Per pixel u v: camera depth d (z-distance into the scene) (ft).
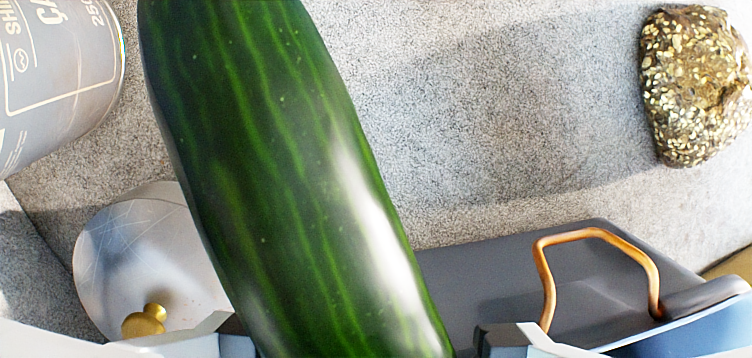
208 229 0.237
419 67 0.771
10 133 0.409
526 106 0.813
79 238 0.600
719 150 0.779
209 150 0.226
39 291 0.710
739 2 0.777
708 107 0.722
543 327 0.469
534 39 0.773
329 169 0.244
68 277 0.814
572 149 0.852
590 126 0.840
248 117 0.229
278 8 0.251
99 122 0.722
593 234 0.562
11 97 0.393
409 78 0.776
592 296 0.611
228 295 0.253
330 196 0.242
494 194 0.866
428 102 0.793
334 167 0.246
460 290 0.710
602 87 0.815
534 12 0.756
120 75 0.701
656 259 0.674
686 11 0.758
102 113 0.693
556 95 0.812
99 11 0.621
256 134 0.229
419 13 0.740
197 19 0.229
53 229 0.795
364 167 0.262
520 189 0.868
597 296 0.608
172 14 0.230
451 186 0.851
